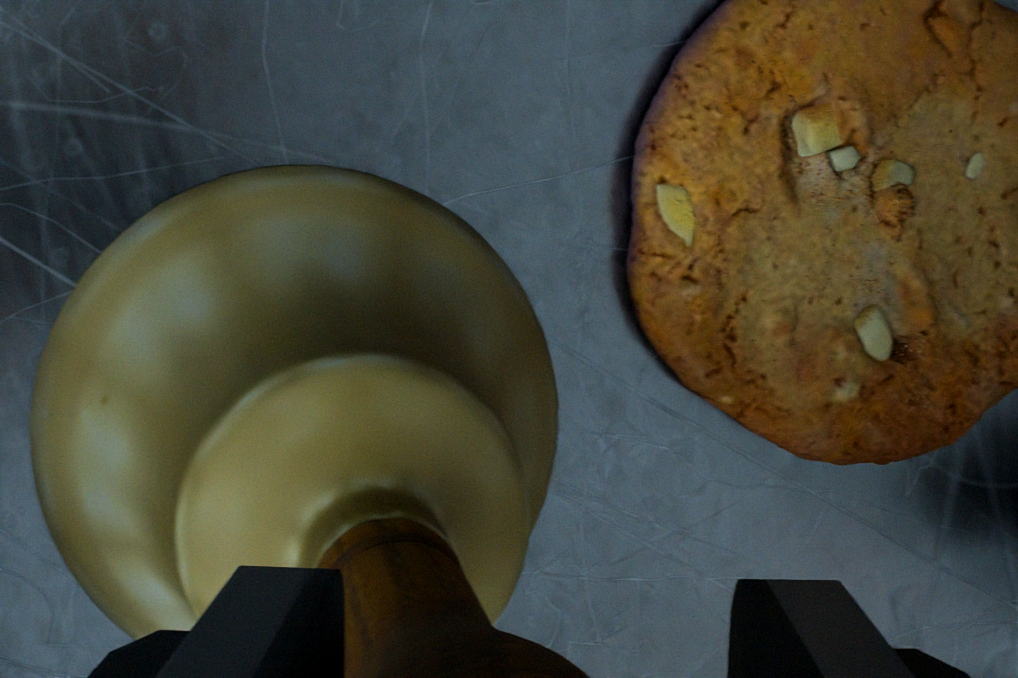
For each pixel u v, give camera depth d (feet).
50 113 0.669
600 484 0.776
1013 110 0.764
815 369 0.760
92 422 0.655
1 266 0.676
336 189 0.688
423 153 0.720
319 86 0.700
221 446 0.541
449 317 0.663
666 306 0.736
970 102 0.761
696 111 0.717
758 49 0.720
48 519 0.690
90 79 0.671
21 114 0.666
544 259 0.746
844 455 0.781
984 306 0.788
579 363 0.761
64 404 0.667
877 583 0.835
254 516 0.536
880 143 0.751
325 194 0.684
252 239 0.661
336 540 0.495
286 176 0.688
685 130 0.718
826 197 0.753
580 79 0.734
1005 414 0.838
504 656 0.350
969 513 0.843
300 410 0.541
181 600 0.634
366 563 0.468
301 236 0.664
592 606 0.788
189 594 0.553
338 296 0.625
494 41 0.719
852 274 0.763
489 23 0.716
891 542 0.832
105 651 0.722
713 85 0.716
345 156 0.710
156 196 0.689
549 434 0.737
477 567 0.563
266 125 0.697
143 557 0.644
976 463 0.838
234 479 0.539
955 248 0.778
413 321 0.627
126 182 0.684
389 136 0.714
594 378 0.765
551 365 0.746
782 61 0.724
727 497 0.798
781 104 0.727
